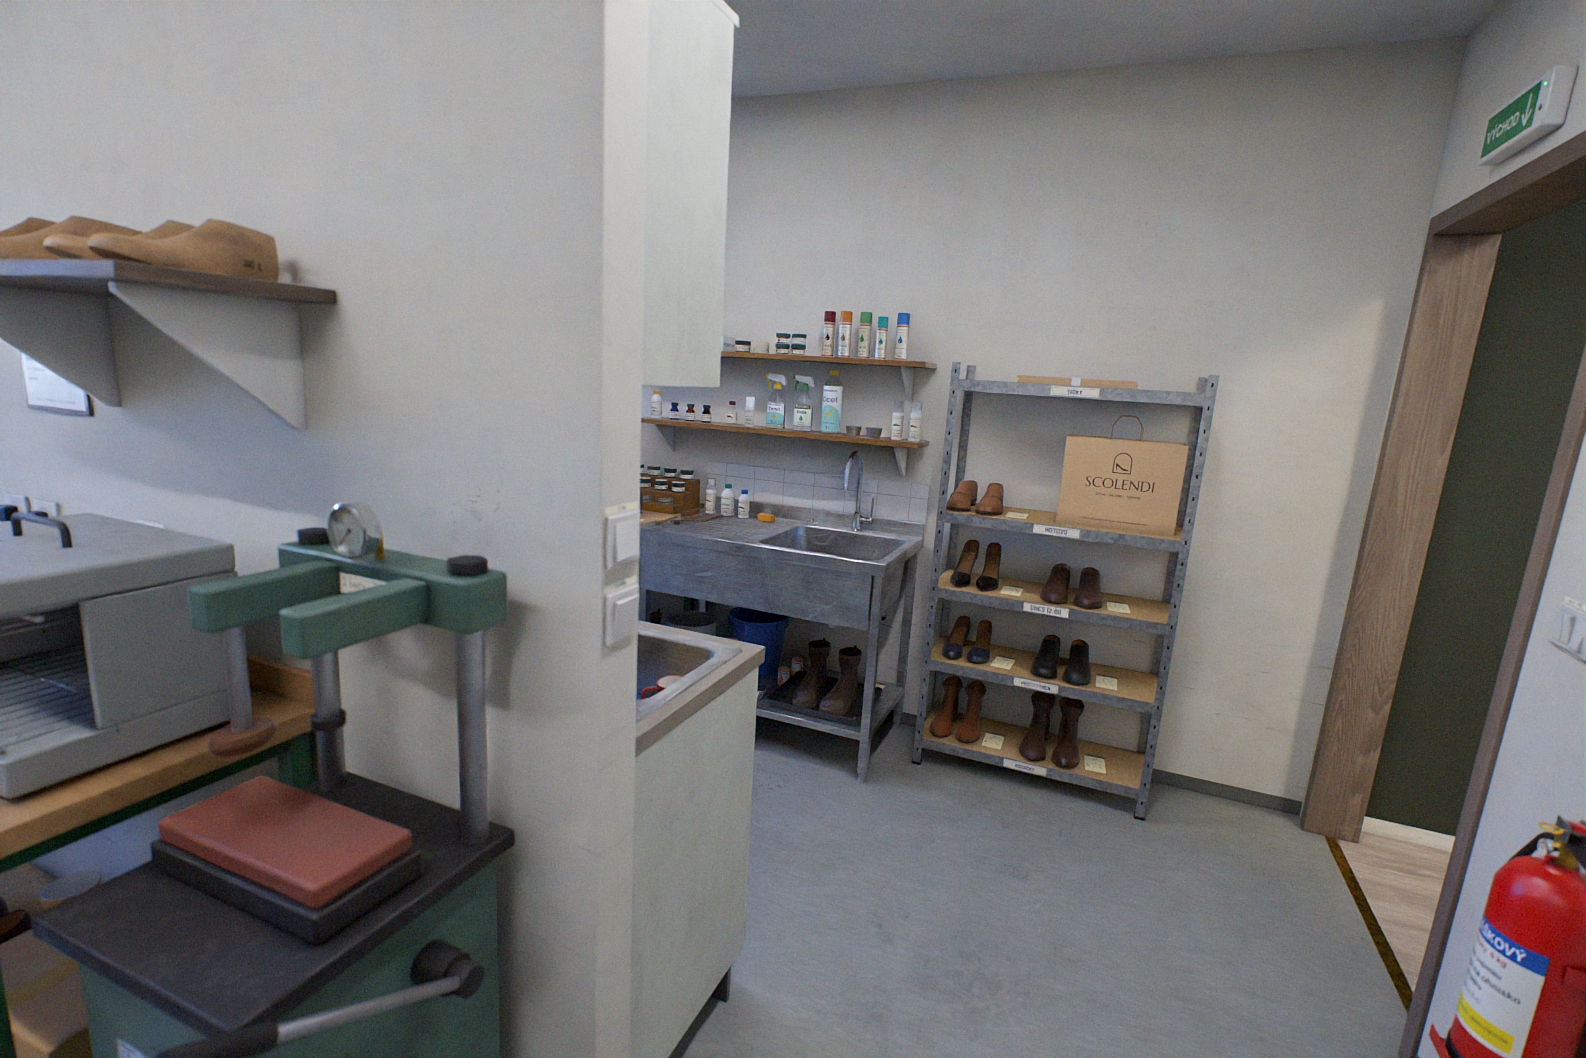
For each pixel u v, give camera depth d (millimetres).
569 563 1136
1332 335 2615
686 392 3617
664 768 1420
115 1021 990
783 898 2262
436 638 1271
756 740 3229
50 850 1075
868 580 2782
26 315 1353
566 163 1024
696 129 1248
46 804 1055
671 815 1471
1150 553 2952
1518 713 1575
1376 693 2639
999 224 2964
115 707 1138
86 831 1112
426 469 1216
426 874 1095
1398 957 2178
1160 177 2732
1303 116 2546
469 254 1112
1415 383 2455
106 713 1129
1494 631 2579
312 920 939
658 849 1441
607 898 1255
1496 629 2576
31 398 1608
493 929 1228
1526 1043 1230
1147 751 2755
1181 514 2881
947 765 3119
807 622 3573
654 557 3126
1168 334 2805
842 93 3111
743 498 3463
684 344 1302
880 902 2271
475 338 1134
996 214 2962
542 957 1300
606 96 991
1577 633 1404
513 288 1092
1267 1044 1852
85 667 1333
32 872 1917
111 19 1326
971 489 3031
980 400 3102
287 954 936
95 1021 1013
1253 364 2718
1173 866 2537
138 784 1136
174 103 1300
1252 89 2587
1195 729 2995
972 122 2941
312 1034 942
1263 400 2724
